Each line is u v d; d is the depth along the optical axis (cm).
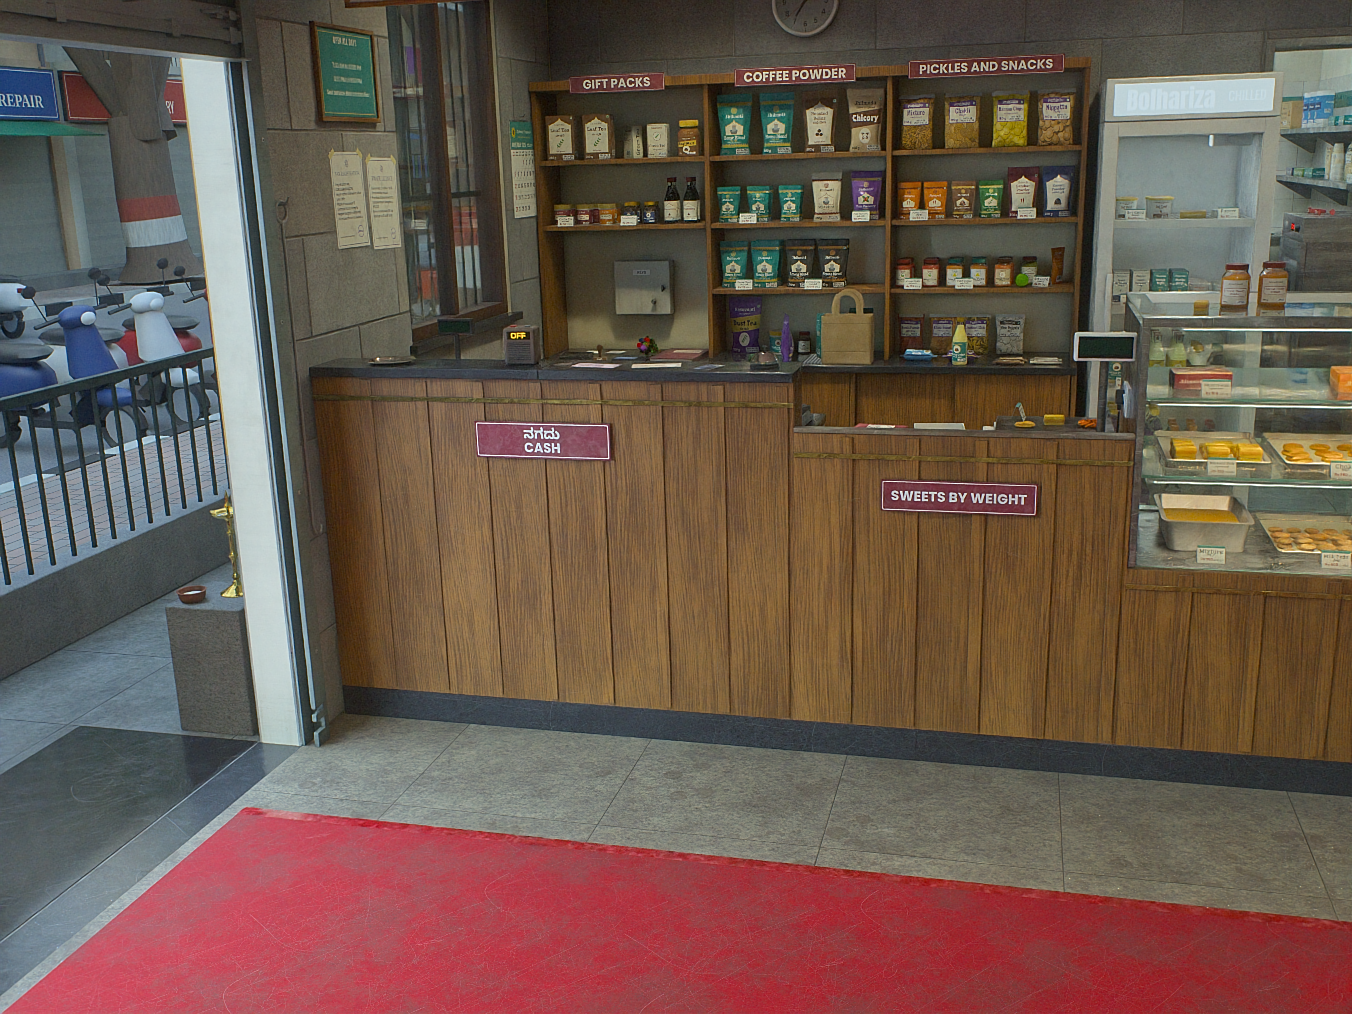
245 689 414.5
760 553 383.9
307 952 302.1
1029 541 363.4
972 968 288.8
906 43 559.7
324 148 410.3
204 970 296.5
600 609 400.9
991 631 372.7
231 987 290.1
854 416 561.5
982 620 372.5
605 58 592.7
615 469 388.4
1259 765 363.5
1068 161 554.1
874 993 281.3
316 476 413.3
